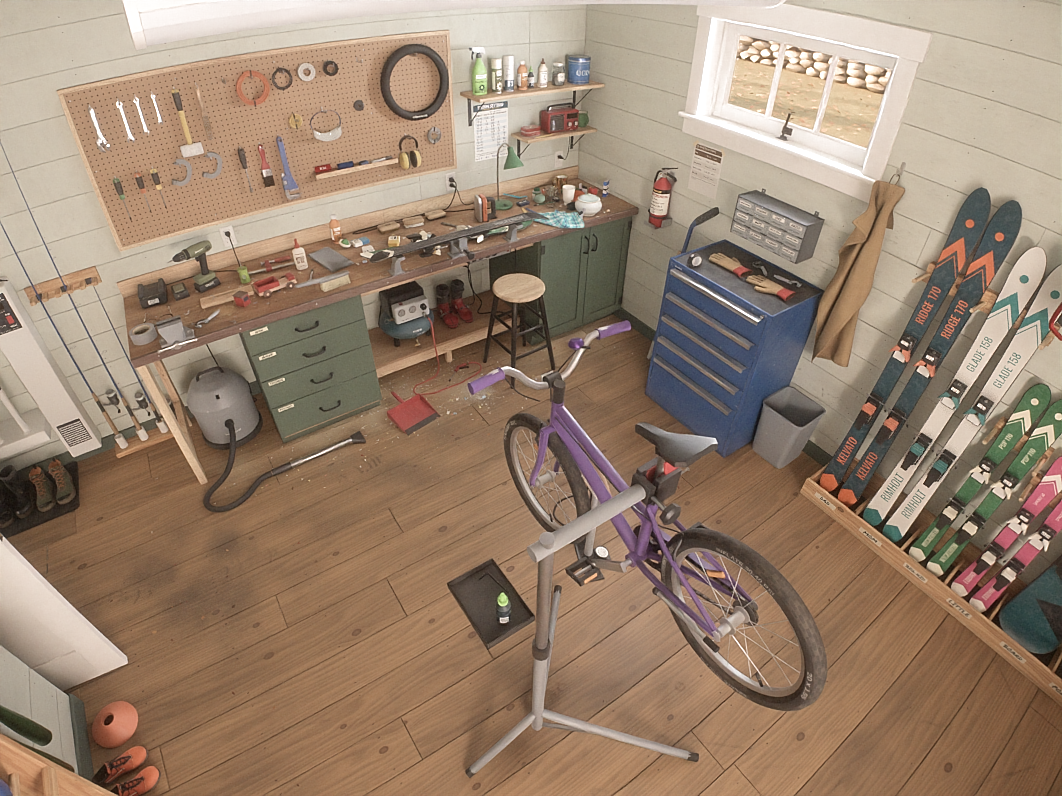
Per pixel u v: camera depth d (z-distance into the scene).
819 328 2.764
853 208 2.456
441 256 3.052
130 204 2.492
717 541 1.240
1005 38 1.689
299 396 2.972
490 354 3.870
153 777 1.783
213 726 1.994
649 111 3.256
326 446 3.173
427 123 3.166
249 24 0.630
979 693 2.109
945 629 2.347
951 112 1.951
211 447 3.065
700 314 2.878
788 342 2.803
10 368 2.536
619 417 3.412
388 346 3.617
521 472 2.145
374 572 2.566
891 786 1.861
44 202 2.270
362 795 1.852
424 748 1.990
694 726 2.068
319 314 2.776
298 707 2.079
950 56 1.869
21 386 2.614
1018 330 1.989
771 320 2.547
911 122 2.094
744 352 2.756
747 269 2.842
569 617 2.422
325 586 2.499
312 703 2.095
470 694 2.155
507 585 1.558
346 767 1.922
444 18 2.890
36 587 1.706
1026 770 1.850
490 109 3.362
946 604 2.408
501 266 3.897
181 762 1.878
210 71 2.385
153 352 2.351
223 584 2.475
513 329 3.375
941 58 1.899
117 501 2.804
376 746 1.987
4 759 1.080
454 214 3.492
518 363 3.800
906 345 2.342
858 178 2.344
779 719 2.080
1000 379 2.089
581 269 3.699
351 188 3.122
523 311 3.683
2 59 1.881
